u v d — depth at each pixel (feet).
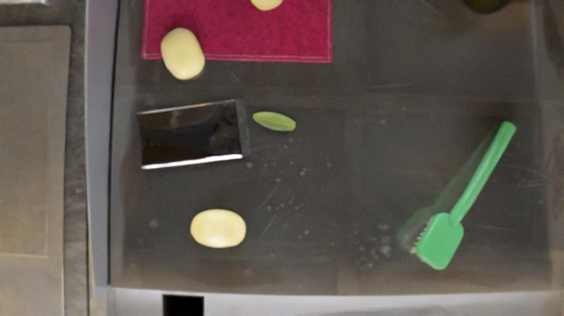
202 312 2.297
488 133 1.986
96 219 1.828
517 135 1.985
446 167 1.980
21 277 1.918
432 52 2.001
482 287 1.958
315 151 1.985
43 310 1.912
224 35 1.991
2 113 1.940
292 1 1.996
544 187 1.975
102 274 1.884
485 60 1.999
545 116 1.988
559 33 2.003
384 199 1.976
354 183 1.979
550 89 1.993
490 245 1.966
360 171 1.981
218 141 1.968
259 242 1.970
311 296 2.012
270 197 1.978
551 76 1.995
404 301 2.055
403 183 1.978
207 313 2.056
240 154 1.971
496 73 1.996
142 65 2.003
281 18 1.993
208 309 2.056
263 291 1.962
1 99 1.943
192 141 1.963
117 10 2.017
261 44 1.989
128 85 1.999
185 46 1.919
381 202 1.975
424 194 1.976
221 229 1.895
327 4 1.995
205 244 1.951
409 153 1.983
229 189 1.980
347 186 1.979
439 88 1.994
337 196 1.977
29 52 1.951
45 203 1.924
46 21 1.987
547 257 1.962
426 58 2.000
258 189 1.979
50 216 1.929
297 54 1.986
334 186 1.979
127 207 1.978
